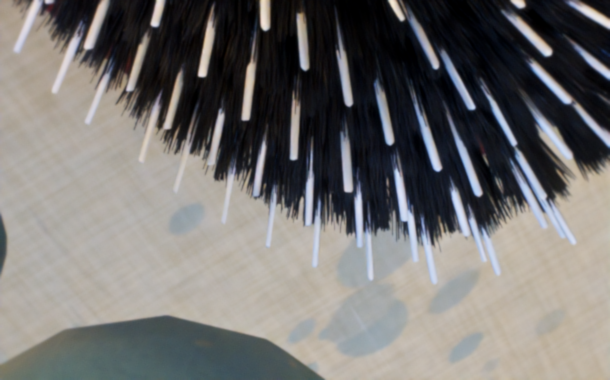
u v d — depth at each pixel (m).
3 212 0.195
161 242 0.207
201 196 0.204
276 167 0.166
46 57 0.183
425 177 0.170
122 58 0.153
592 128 0.167
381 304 0.229
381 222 0.175
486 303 0.237
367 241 0.176
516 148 0.168
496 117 0.159
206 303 0.217
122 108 0.191
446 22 0.154
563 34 0.163
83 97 0.188
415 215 0.172
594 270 0.241
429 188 0.171
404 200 0.164
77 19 0.148
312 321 0.227
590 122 0.166
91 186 0.197
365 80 0.156
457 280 0.232
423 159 0.170
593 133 0.176
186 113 0.155
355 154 0.169
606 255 0.240
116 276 0.208
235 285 0.217
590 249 0.238
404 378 0.242
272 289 0.220
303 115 0.155
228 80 0.155
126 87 0.156
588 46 0.161
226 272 0.215
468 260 0.230
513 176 0.175
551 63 0.161
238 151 0.162
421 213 0.172
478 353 0.244
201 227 0.208
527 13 0.163
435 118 0.160
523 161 0.168
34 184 0.194
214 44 0.152
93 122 0.191
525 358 0.249
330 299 0.225
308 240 0.216
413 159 0.165
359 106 0.158
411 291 0.230
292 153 0.153
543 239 0.233
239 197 0.207
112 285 0.209
